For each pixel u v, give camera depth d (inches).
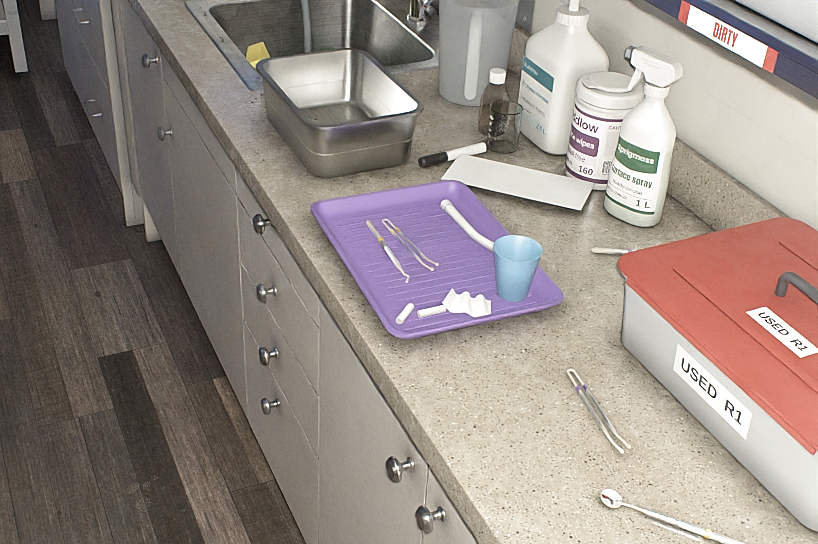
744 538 42.11
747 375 43.34
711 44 60.16
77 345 106.60
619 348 52.16
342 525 68.31
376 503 60.50
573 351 51.77
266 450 85.27
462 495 43.87
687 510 43.23
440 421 47.01
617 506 43.06
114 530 86.65
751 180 59.35
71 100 154.10
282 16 92.62
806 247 52.09
